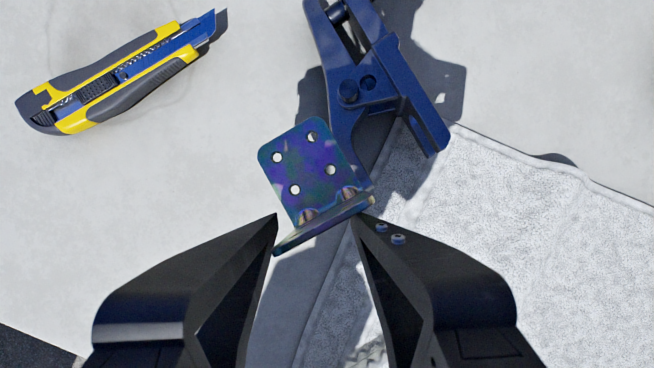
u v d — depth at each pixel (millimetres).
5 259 224
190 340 54
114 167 222
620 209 229
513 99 227
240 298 92
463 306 54
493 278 57
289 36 221
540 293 231
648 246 231
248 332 89
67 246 225
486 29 224
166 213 225
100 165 222
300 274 230
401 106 189
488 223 227
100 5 216
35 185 222
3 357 971
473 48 224
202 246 82
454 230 227
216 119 222
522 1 223
